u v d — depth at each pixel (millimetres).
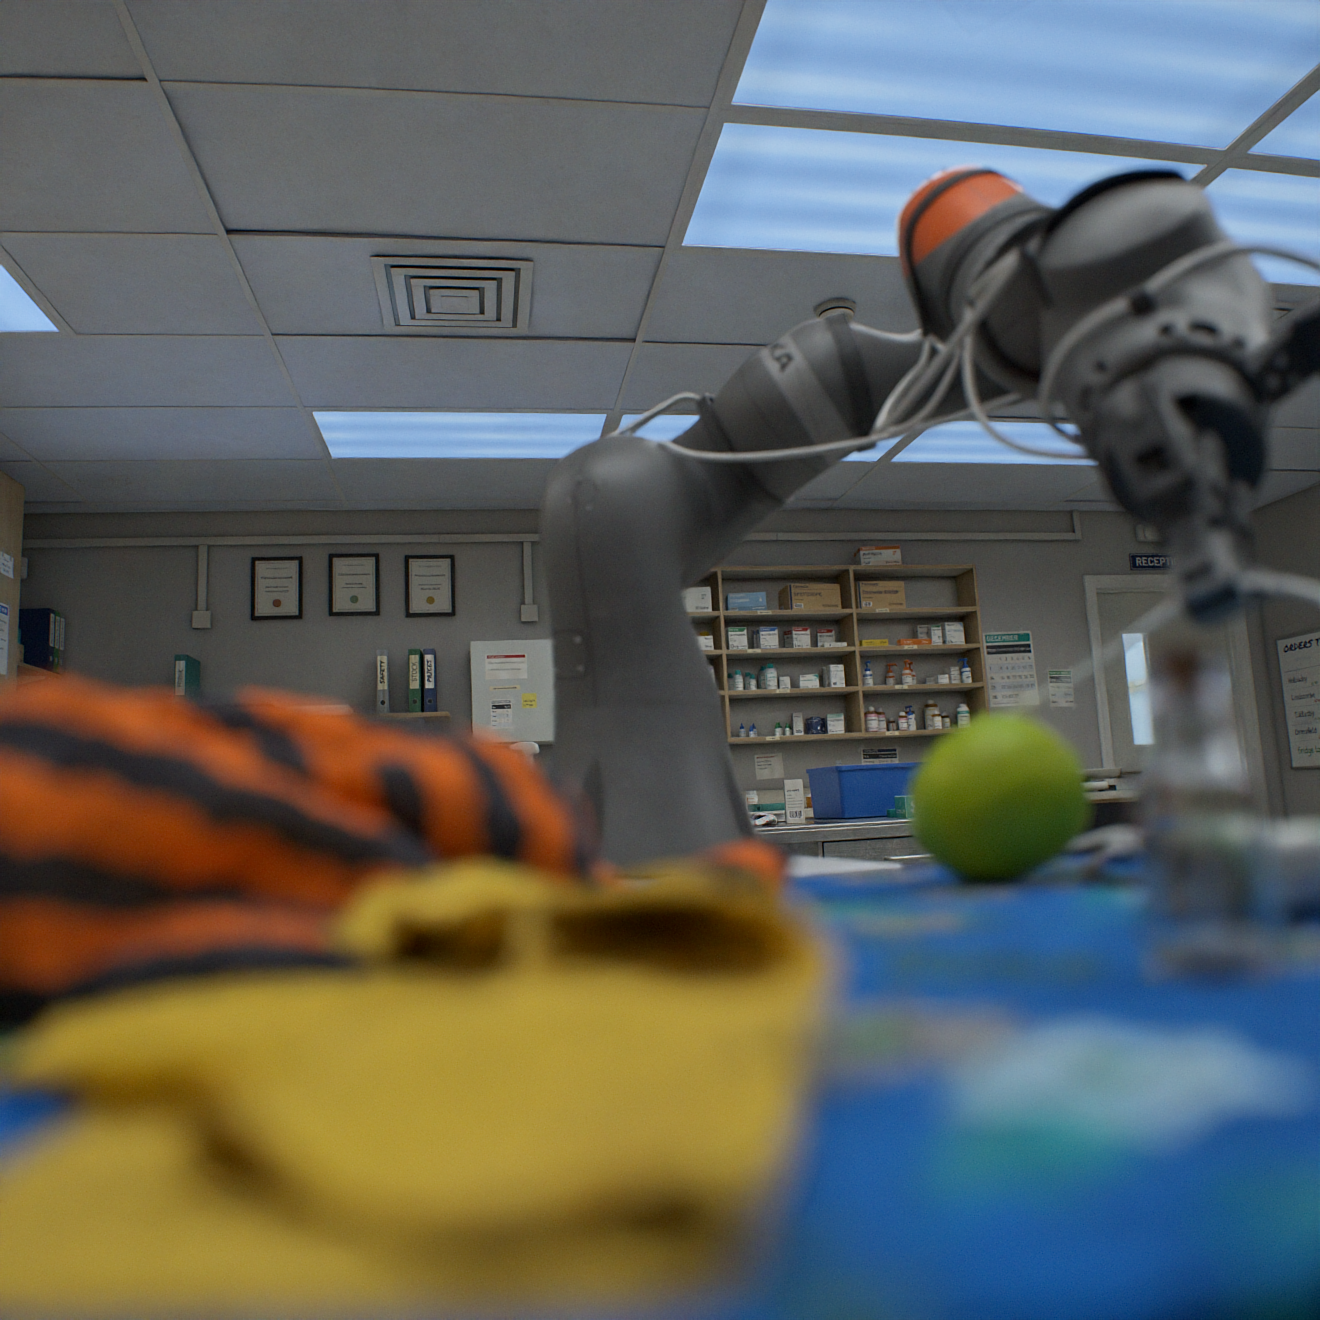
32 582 4907
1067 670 5760
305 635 5092
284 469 4572
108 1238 91
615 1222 92
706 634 5353
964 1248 86
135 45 1975
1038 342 726
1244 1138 107
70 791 194
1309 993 174
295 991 188
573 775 968
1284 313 3414
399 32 2007
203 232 2669
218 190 2514
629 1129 100
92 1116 137
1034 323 715
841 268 3058
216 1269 84
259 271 2890
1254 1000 172
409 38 2026
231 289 2976
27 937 186
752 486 1015
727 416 1010
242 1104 100
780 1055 125
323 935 215
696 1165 83
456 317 3203
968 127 2391
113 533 5005
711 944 192
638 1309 78
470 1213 83
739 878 316
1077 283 565
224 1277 82
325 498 5027
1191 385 462
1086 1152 107
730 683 5352
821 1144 115
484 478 4857
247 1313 77
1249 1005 169
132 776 201
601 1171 92
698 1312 78
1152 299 519
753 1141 93
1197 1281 77
